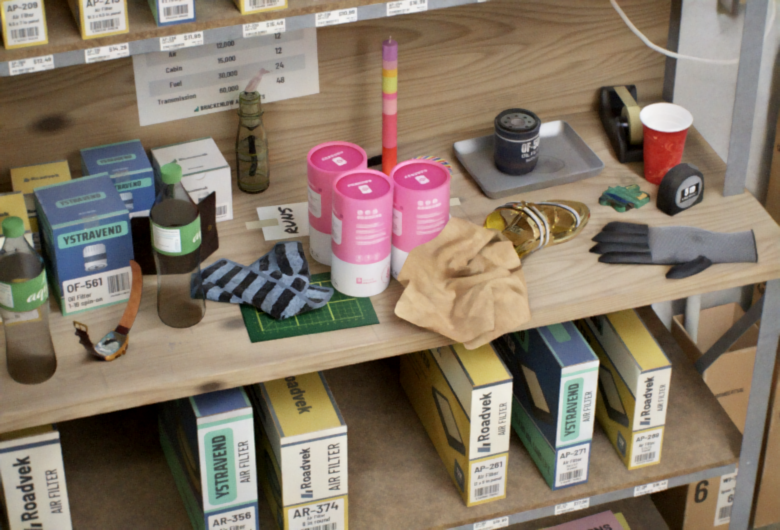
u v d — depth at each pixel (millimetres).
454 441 2923
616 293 2701
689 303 3345
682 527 3520
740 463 3017
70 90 2782
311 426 2746
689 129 3056
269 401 2791
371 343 2608
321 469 2783
